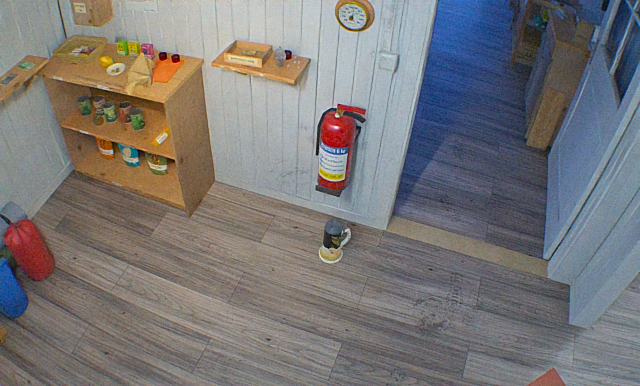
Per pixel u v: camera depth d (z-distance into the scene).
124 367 2.087
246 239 2.658
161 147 2.457
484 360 2.210
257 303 2.389
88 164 2.860
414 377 2.149
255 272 2.515
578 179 2.374
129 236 2.621
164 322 2.275
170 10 2.145
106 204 2.771
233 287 2.444
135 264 2.496
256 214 2.783
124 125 2.572
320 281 2.499
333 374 2.150
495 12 5.000
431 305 2.424
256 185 2.847
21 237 2.127
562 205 2.567
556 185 2.814
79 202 2.769
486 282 2.531
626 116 1.829
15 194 2.474
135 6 2.181
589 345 2.252
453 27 4.587
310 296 2.434
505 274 2.570
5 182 2.356
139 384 2.037
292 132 2.464
